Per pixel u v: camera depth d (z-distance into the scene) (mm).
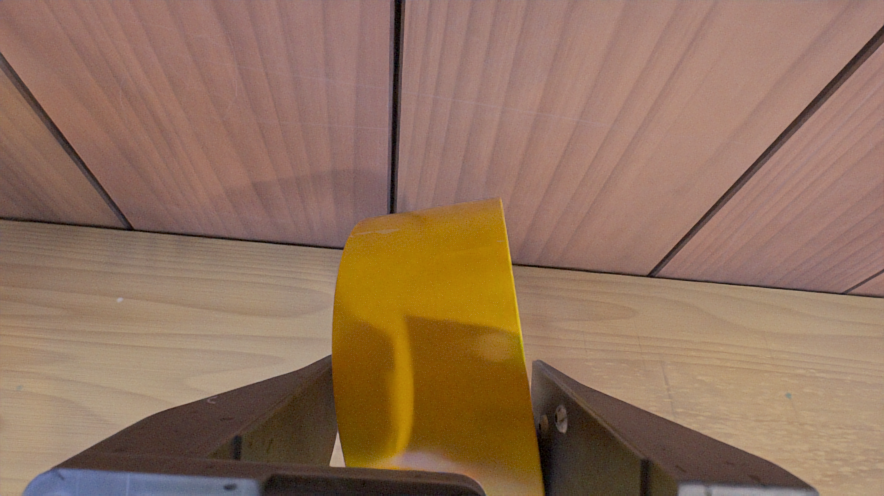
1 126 226
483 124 212
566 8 166
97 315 258
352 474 61
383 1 167
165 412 80
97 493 59
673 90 192
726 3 162
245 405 86
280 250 293
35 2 173
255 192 260
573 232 277
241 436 73
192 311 265
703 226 266
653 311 294
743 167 227
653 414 93
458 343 115
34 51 191
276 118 214
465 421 113
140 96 207
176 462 62
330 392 121
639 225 269
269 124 218
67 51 190
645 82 190
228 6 171
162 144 232
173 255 284
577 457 99
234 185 255
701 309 299
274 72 194
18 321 252
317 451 113
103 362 244
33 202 277
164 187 260
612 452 82
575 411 101
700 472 67
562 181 241
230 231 293
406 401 115
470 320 117
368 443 117
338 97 203
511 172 237
